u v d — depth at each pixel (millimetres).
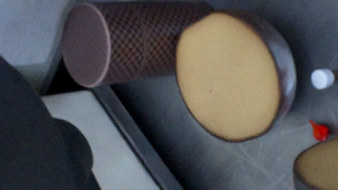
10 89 71
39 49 610
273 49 478
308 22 527
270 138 579
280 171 575
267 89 491
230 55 511
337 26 504
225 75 522
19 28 568
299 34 537
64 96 685
